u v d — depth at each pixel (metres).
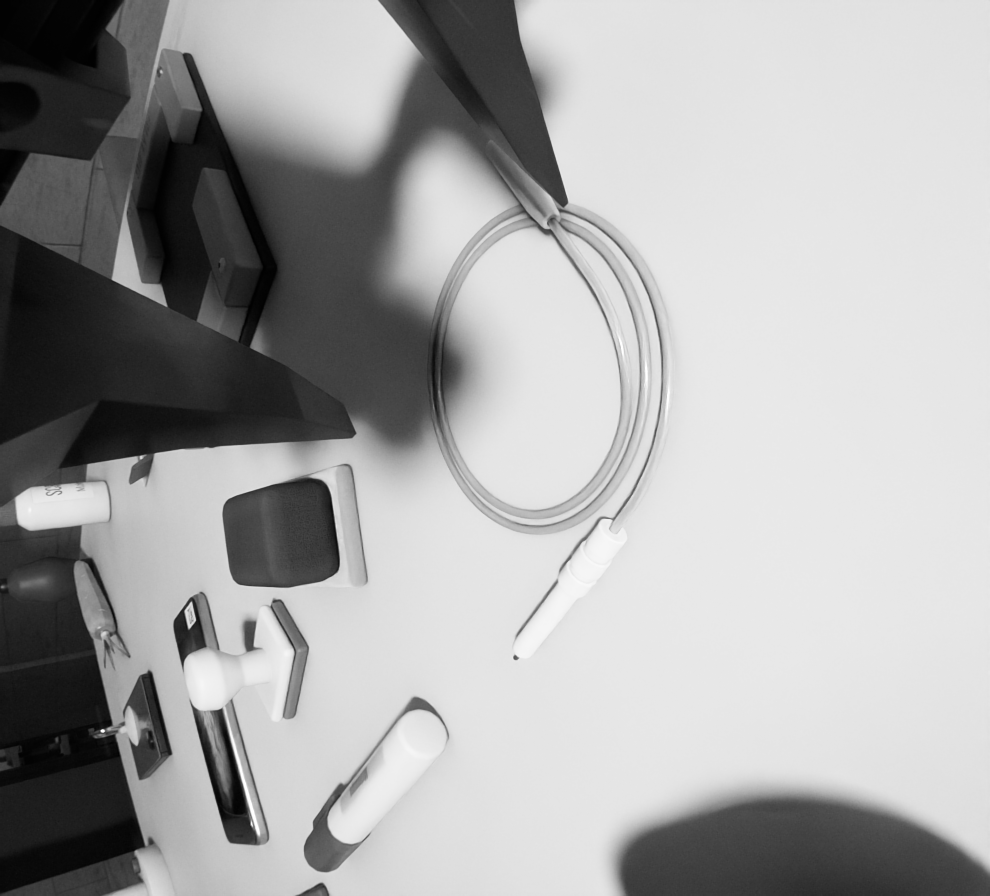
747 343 0.126
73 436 0.103
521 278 0.171
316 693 0.287
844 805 0.115
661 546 0.144
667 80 0.133
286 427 0.133
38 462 0.098
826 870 0.118
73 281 0.119
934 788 0.103
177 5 0.401
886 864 0.109
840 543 0.114
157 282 0.413
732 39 0.121
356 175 0.230
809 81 0.110
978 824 0.097
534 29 0.160
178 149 0.378
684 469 0.139
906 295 0.103
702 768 0.139
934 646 0.103
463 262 0.188
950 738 0.101
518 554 0.180
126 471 0.565
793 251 0.117
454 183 0.189
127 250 0.521
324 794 0.292
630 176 0.143
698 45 0.126
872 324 0.107
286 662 0.283
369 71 0.220
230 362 0.133
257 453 0.316
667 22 0.131
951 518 0.100
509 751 0.189
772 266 0.120
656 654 0.147
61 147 0.074
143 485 0.515
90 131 0.076
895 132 0.101
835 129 0.108
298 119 0.263
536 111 0.107
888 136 0.101
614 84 0.143
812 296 0.115
